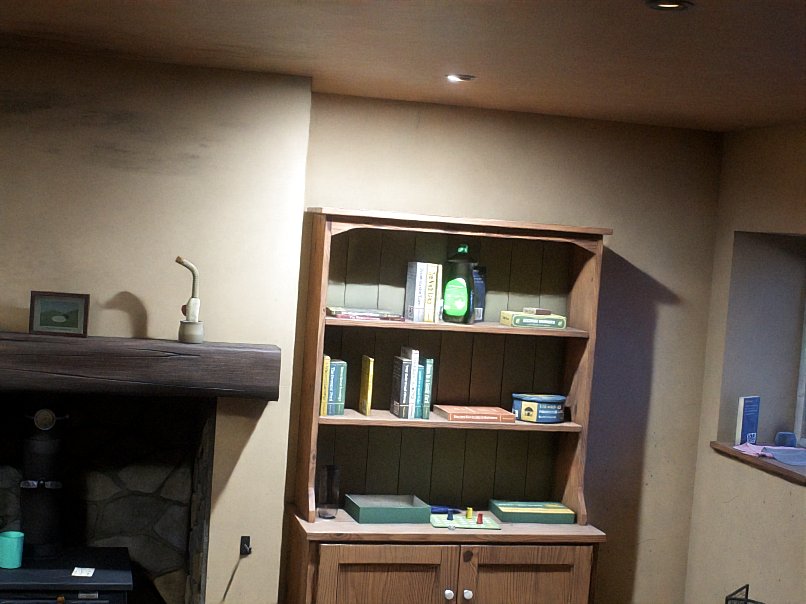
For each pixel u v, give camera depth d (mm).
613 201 4652
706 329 4782
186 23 3001
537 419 4392
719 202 4748
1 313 3750
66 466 4197
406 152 4448
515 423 4351
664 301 4731
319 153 4373
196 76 3840
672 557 4816
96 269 3809
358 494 4462
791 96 3540
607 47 2915
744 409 4551
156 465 4264
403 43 3085
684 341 4763
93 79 3767
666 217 4709
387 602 4095
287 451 4421
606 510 4734
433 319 4316
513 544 4201
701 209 4741
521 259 4548
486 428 4311
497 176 4536
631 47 2888
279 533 4005
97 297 3815
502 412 4401
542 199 4584
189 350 3760
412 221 4194
